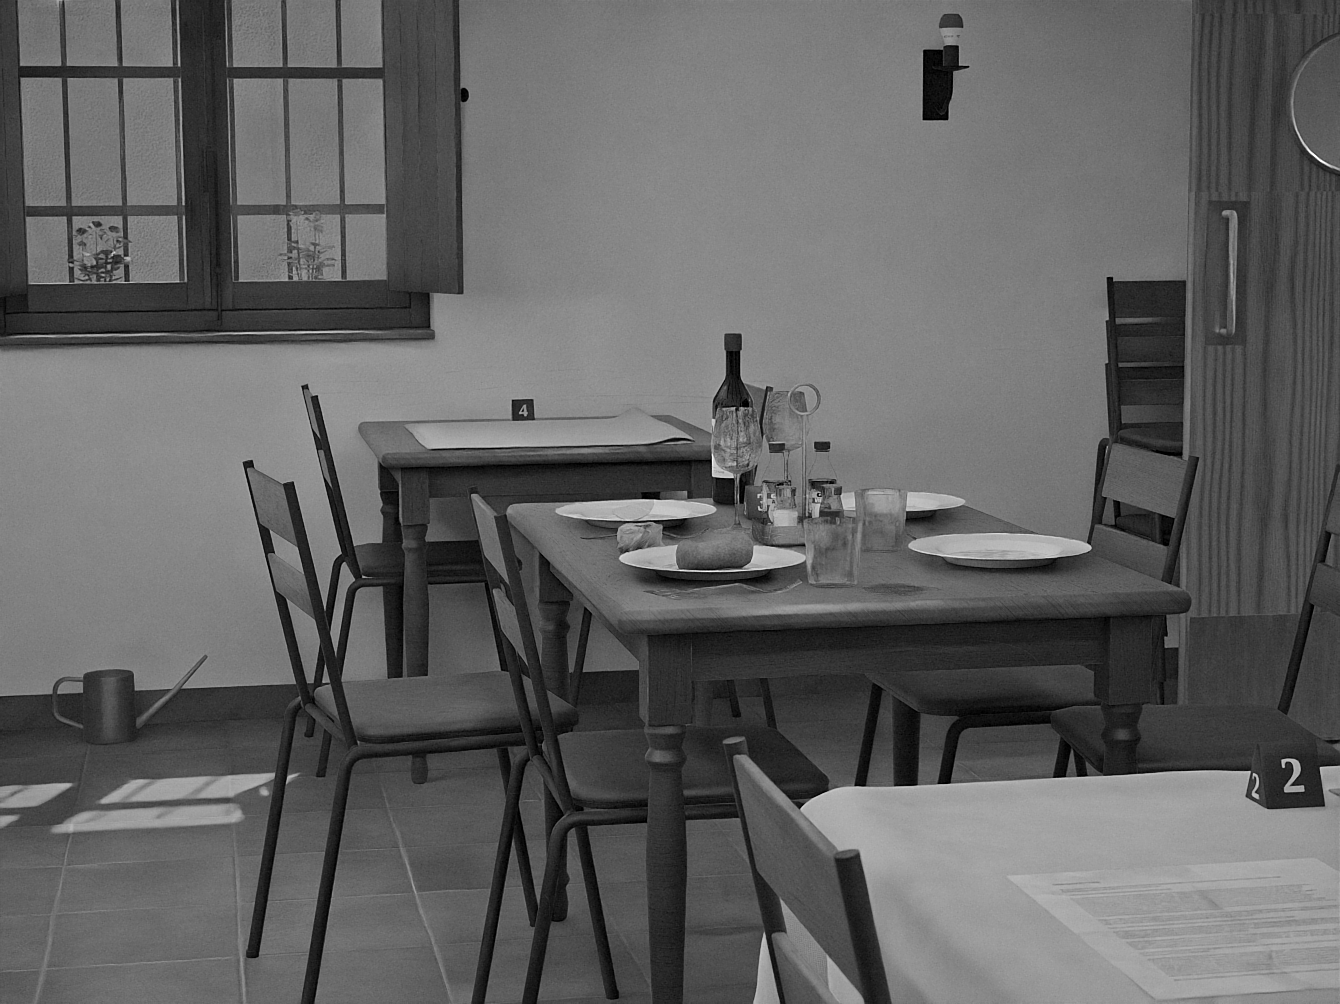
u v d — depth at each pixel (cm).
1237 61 549.5
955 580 341.5
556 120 606.6
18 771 554.9
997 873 191.3
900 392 631.8
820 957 217.1
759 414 563.7
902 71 621.5
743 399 427.8
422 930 431.0
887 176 624.1
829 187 621.6
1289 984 163.6
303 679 409.1
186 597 604.0
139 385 595.6
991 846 199.4
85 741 585.6
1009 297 634.1
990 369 635.6
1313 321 560.2
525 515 416.4
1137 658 335.6
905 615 323.9
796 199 620.4
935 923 178.7
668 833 326.6
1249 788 214.4
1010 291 634.0
